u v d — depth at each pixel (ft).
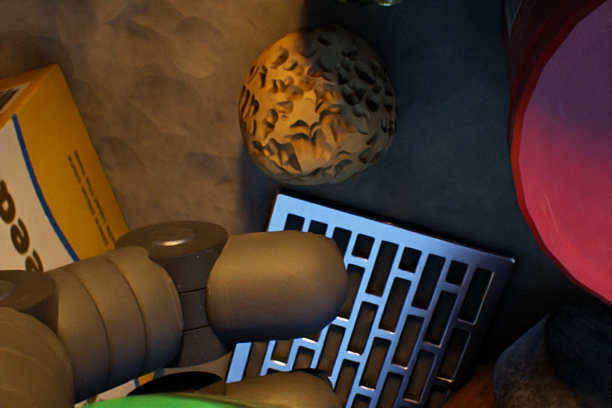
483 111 1.453
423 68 1.439
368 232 1.523
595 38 0.985
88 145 1.514
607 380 1.312
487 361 1.602
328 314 0.682
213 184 1.537
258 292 0.668
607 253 1.067
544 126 1.020
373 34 1.428
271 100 1.301
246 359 1.627
